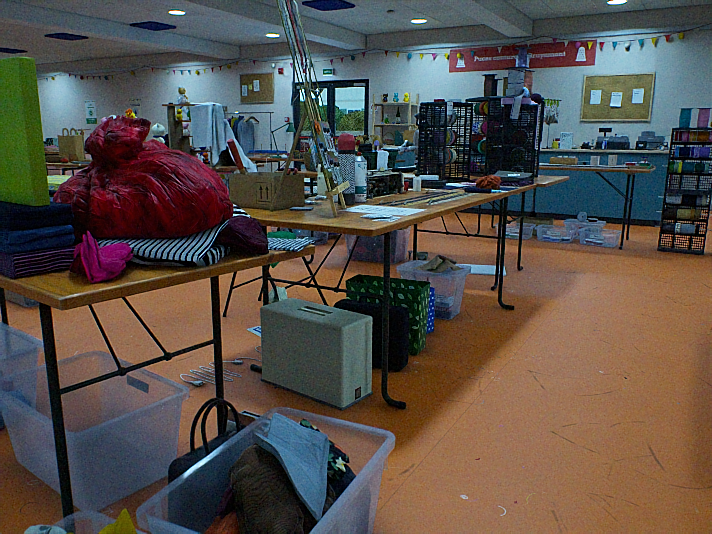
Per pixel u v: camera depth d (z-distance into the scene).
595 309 3.672
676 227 5.500
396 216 2.180
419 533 1.592
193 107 5.303
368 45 10.960
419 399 2.402
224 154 5.578
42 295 1.116
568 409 2.322
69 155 5.960
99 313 3.523
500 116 4.172
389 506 1.707
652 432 2.146
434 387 2.517
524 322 3.406
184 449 2.009
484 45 9.899
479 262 5.017
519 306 3.726
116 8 8.811
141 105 14.238
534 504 1.721
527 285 4.253
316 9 8.788
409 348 2.881
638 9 8.641
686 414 2.287
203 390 2.473
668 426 2.191
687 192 5.355
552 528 1.616
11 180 1.276
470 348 2.983
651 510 1.697
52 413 1.407
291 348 2.419
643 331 3.262
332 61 11.346
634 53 8.818
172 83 13.599
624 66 8.916
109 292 1.147
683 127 5.315
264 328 2.503
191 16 9.371
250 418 1.986
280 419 1.411
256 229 1.505
